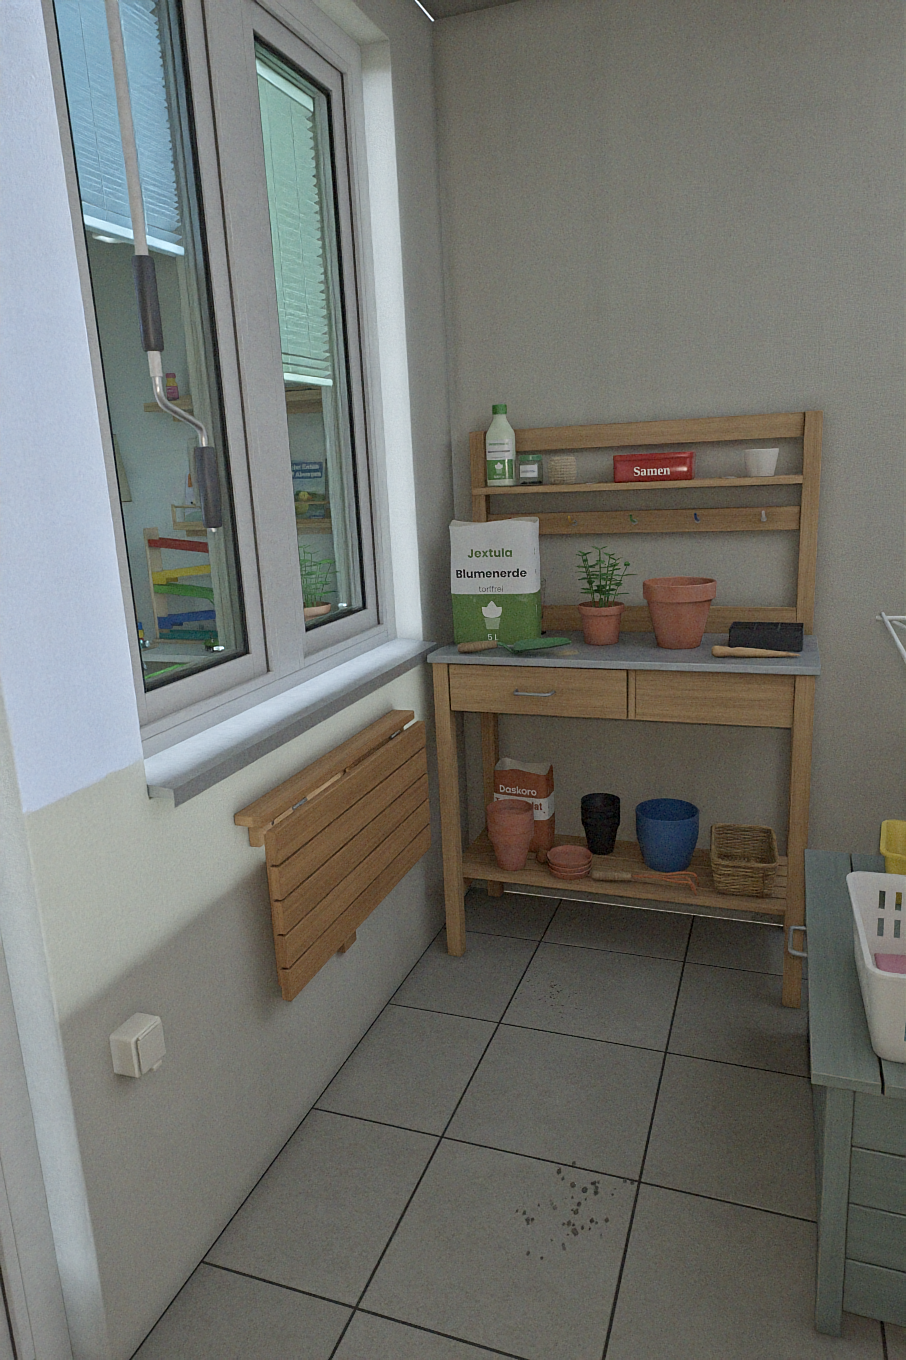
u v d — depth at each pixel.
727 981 2.351
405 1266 1.564
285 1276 1.556
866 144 2.112
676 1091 1.957
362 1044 2.163
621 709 2.199
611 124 2.282
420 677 2.455
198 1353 1.430
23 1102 1.298
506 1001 2.306
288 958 1.672
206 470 1.239
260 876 1.729
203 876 1.557
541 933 2.627
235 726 1.698
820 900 1.802
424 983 2.403
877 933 1.672
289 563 1.930
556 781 2.748
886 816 2.445
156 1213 1.474
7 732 1.158
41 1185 1.337
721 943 2.531
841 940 1.654
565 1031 2.176
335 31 2.038
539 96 2.323
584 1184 1.719
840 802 2.477
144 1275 1.452
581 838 2.691
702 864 2.486
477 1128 1.875
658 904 2.728
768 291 2.249
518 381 2.507
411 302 2.306
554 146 2.338
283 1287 1.538
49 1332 1.366
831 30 2.086
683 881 2.311
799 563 2.328
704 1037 2.132
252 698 1.815
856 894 1.585
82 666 1.271
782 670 2.039
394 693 2.295
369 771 1.971
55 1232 1.361
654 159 2.267
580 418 2.474
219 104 1.647
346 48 2.089
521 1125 1.878
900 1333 1.411
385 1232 1.634
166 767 1.484
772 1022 2.176
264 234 1.797
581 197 2.344
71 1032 1.278
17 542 1.156
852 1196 1.351
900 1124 1.300
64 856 1.252
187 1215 1.553
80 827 1.279
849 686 2.400
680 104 2.221
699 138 2.224
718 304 2.294
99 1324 1.376
